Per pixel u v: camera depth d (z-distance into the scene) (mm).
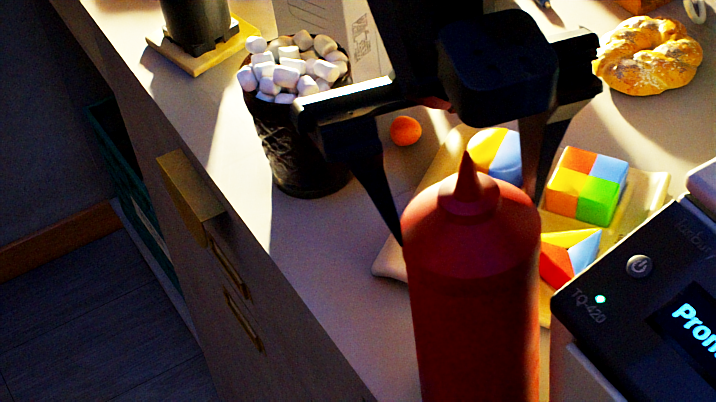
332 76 865
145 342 1881
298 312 918
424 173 954
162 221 1374
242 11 1130
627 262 663
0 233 1946
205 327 1460
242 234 978
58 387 1837
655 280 651
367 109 596
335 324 856
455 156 934
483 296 641
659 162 935
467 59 525
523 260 635
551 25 1068
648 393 618
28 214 1951
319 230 922
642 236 668
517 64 522
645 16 1063
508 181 897
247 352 1246
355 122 591
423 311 675
